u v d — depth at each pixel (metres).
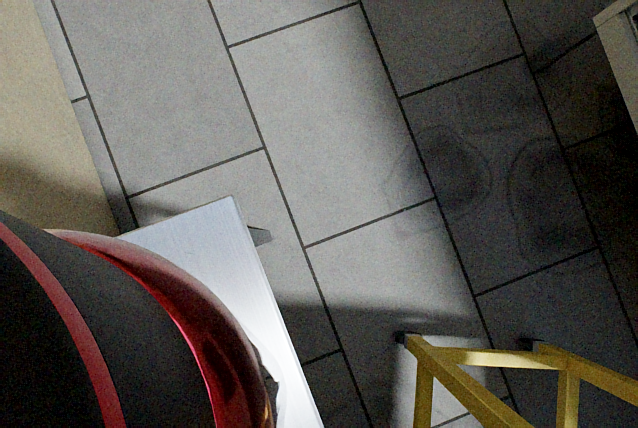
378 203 1.187
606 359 1.210
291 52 1.185
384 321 1.179
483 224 1.201
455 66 1.209
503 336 1.196
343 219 1.181
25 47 1.005
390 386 1.176
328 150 1.183
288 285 1.168
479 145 1.206
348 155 1.186
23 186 0.785
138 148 1.156
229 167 1.168
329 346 1.170
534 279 1.205
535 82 1.220
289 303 1.167
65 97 1.126
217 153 1.167
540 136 1.217
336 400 1.167
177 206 1.158
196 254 0.349
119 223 1.148
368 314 1.178
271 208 1.171
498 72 1.215
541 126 1.218
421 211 1.193
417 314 1.185
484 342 1.193
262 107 1.177
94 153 1.149
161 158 1.158
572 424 0.989
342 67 1.191
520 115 1.215
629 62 0.872
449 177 1.199
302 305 1.169
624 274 1.220
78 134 1.120
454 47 1.210
